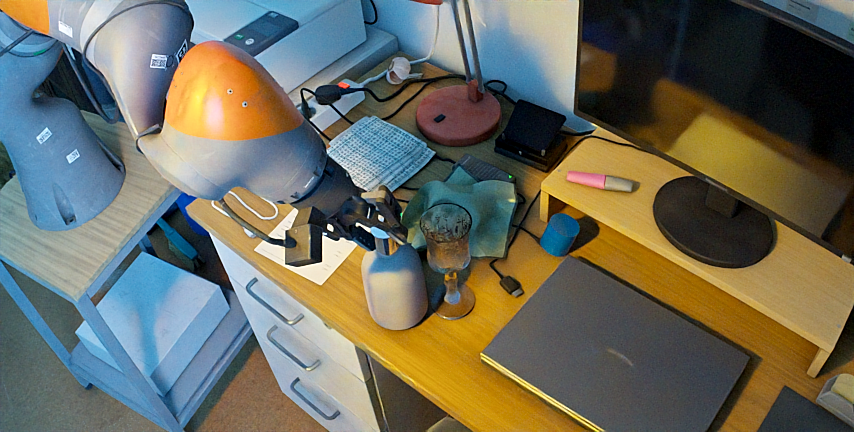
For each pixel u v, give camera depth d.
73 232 1.368
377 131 1.358
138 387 1.509
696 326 1.011
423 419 1.552
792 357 0.987
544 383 0.978
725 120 0.883
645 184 1.123
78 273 1.294
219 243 1.361
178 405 1.708
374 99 1.453
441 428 1.245
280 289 1.266
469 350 1.057
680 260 1.025
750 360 0.994
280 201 0.843
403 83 1.479
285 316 1.353
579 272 1.095
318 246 0.842
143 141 0.759
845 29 0.857
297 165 0.801
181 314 1.763
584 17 0.948
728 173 0.934
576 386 0.970
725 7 0.776
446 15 1.442
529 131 1.277
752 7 0.749
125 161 1.493
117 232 1.355
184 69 0.721
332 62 1.526
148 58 0.776
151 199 1.405
